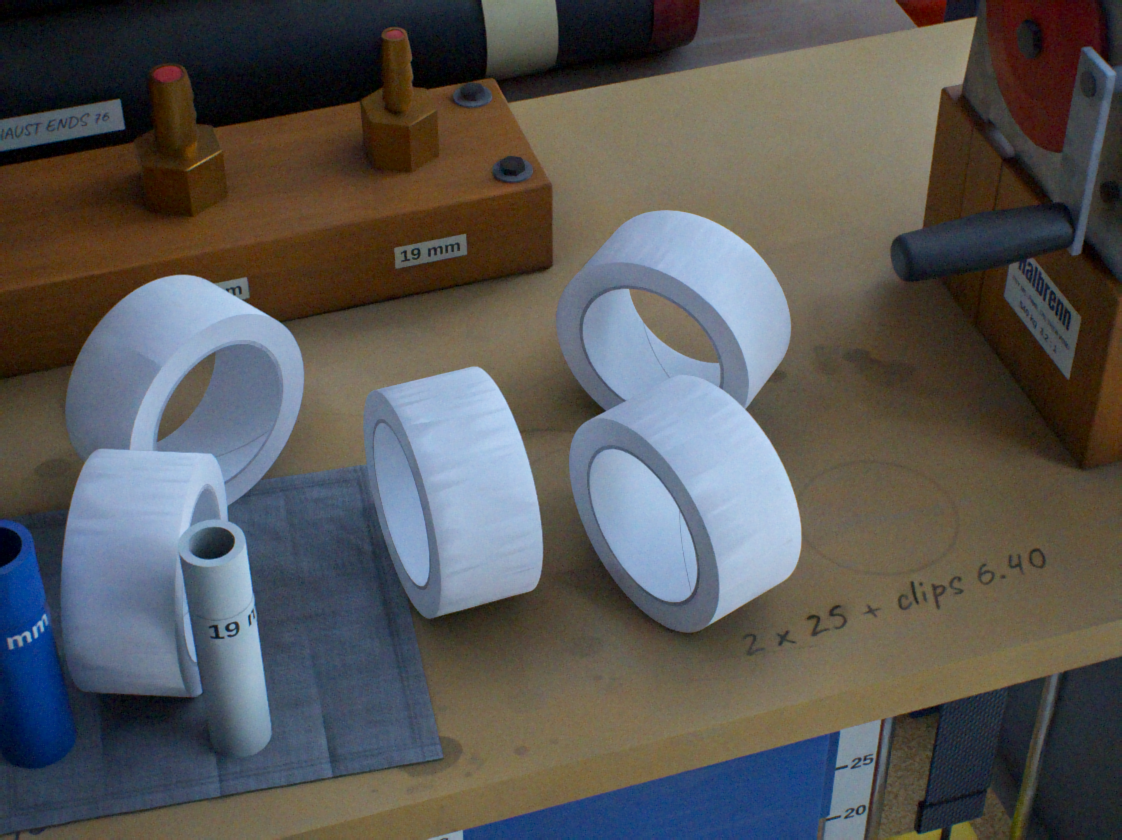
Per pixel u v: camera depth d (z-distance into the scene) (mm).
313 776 940
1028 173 1087
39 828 920
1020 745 1998
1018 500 1070
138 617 905
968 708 1421
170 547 904
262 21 1359
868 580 1029
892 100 1333
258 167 1180
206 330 999
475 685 980
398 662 989
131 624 906
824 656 993
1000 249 1001
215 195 1152
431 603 977
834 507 1066
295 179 1172
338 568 1033
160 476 925
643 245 1050
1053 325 1079
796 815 1050
